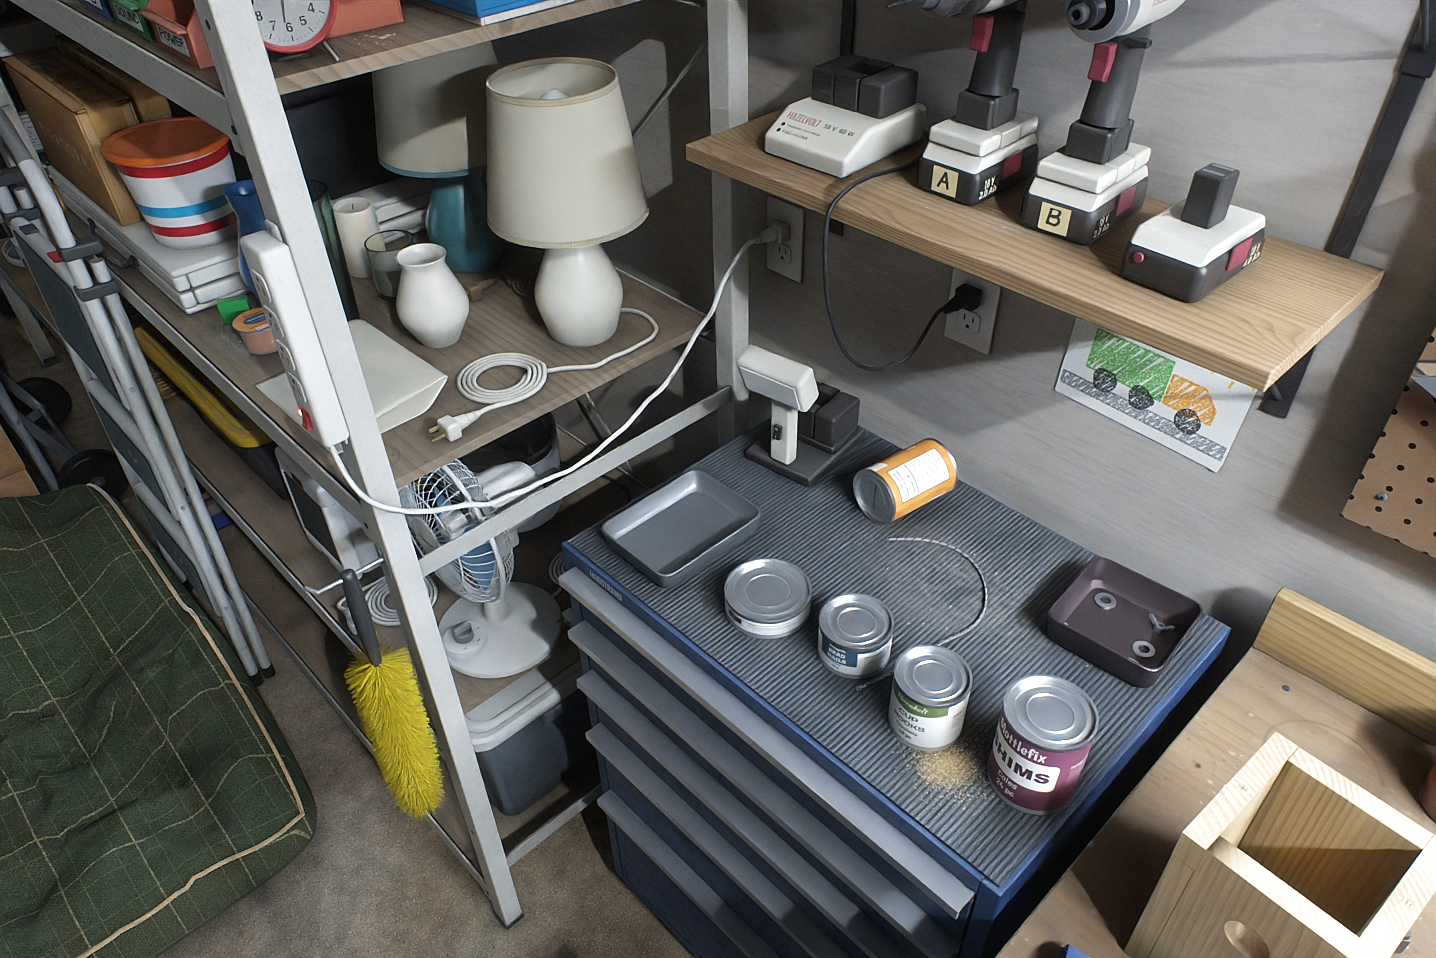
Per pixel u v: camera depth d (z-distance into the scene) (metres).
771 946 1.392
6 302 3.429
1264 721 1.063
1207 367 0.820
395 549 1.242
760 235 1.413
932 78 1.157
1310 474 1.046
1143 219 0.993
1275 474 1.074
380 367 1.431
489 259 1.704
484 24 1.092
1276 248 0.941
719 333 1.538
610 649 1.306
